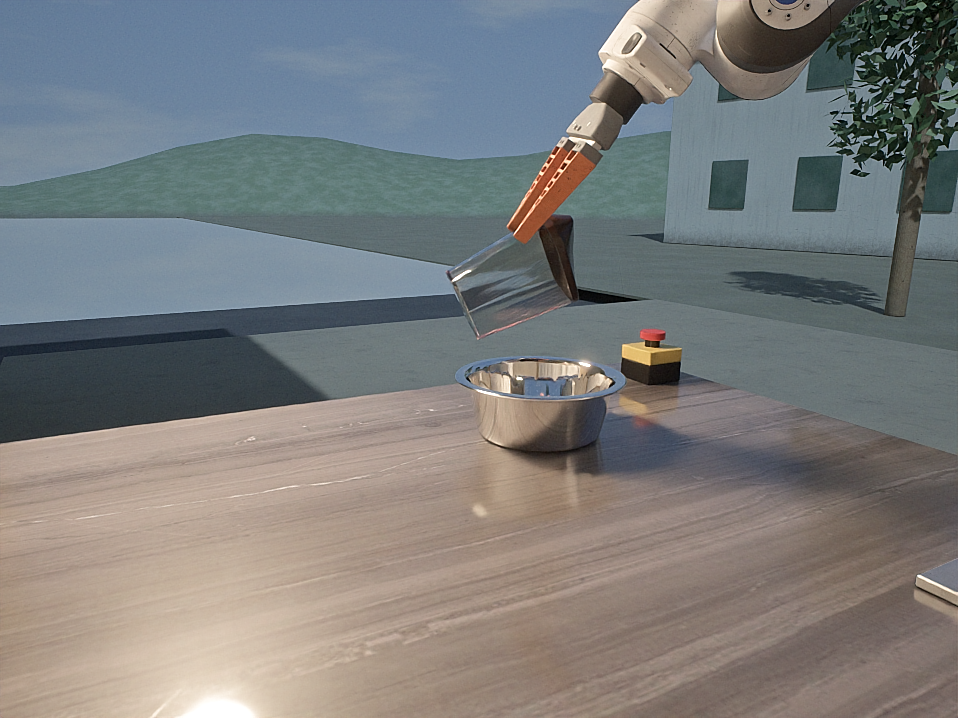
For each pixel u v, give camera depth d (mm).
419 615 467
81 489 664
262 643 436
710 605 482
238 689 395
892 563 541
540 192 770
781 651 433
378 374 4378
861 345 5426
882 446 803
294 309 8206
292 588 498
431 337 5583
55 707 379
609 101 696
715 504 644
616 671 413
